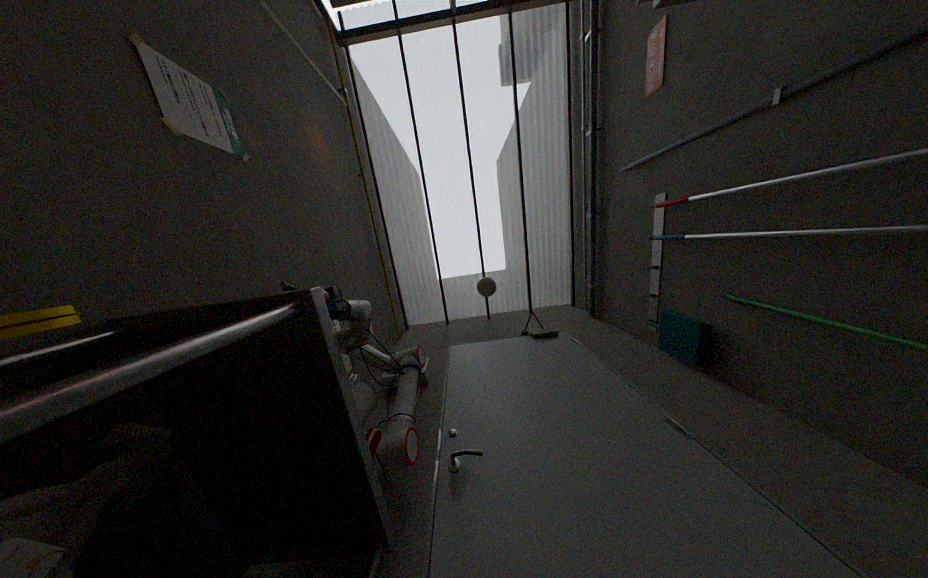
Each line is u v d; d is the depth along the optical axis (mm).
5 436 138
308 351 430
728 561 487
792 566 467
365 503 524
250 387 451
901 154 503
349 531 547
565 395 1044
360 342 757
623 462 718
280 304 407
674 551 513
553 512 618
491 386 1190
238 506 531
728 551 501
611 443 785
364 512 531
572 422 894
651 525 562
